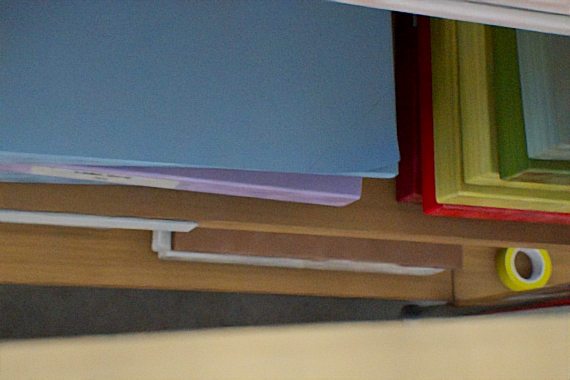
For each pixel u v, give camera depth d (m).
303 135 0.461
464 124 0.499
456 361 0.054
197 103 0.446
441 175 0.514
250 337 0.051
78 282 0.862
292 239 0.851
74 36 0.432
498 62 0.480
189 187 0.491
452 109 0.508
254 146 0.451
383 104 0.479
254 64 0.460
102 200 0.512
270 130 0.455
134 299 0.975
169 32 0.448
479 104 0.486
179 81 0.445
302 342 0.052
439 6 0.139
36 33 0.427
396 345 0.053
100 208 0.511
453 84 0.510
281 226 0.545
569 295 0.779
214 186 0.487
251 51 0.461
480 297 0.924
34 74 0.422
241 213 0.537
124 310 0.969
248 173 0.486
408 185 0.556
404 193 0.560
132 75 0.438
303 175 0.496
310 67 0.470
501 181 0.490
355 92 0.476
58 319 0.946
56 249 0.861
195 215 0.528
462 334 0.055
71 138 0.422
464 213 0.541
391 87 0.484
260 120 0.455
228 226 0.546
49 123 0.420
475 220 0.589
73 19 0.434
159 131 0.436
